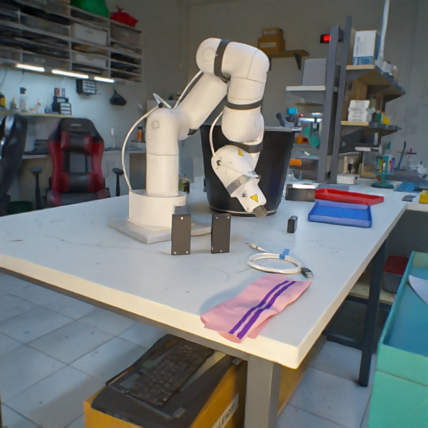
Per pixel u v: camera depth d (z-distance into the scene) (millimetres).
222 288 662
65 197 3408
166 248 863
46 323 2128
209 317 538
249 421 606
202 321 543
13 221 1032
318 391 1670
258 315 541
